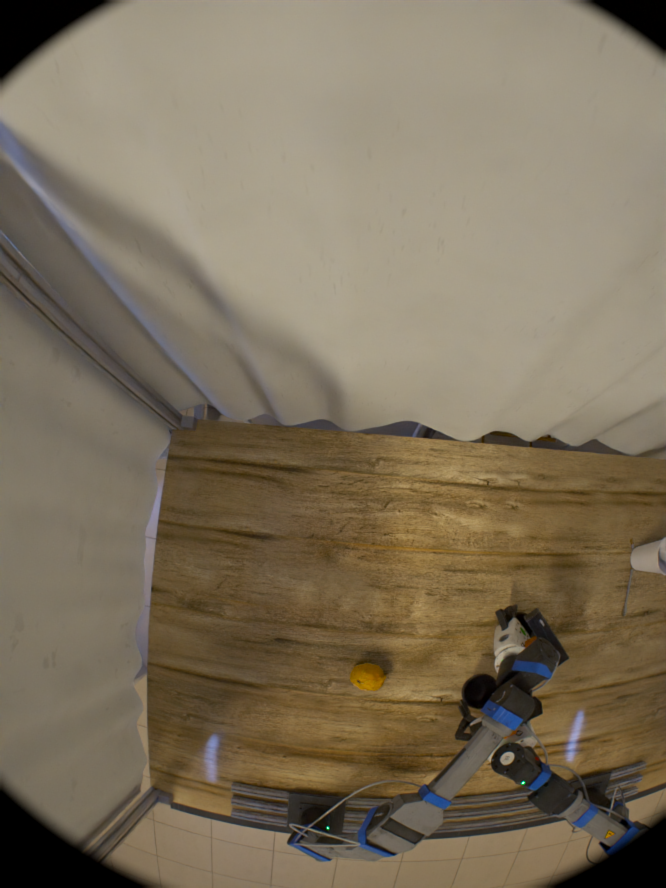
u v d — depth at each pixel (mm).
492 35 173
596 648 835
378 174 305
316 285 471
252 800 734
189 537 911
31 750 398
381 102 235
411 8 159
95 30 149
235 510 928
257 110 251
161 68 196
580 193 282
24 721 400
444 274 450
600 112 202
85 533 654
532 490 938
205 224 366
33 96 187
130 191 327
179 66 199
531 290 428
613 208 282
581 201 290
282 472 950
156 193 330
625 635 839
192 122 251
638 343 493
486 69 202
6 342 418
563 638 846
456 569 895
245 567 896
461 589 883
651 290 395
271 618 867
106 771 588
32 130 219
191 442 968
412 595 881
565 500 931
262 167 311
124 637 794
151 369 774
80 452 627
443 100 233
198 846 1304
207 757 770
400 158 290
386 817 468
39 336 479
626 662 819
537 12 146
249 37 186
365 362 648
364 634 859
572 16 139
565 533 911
